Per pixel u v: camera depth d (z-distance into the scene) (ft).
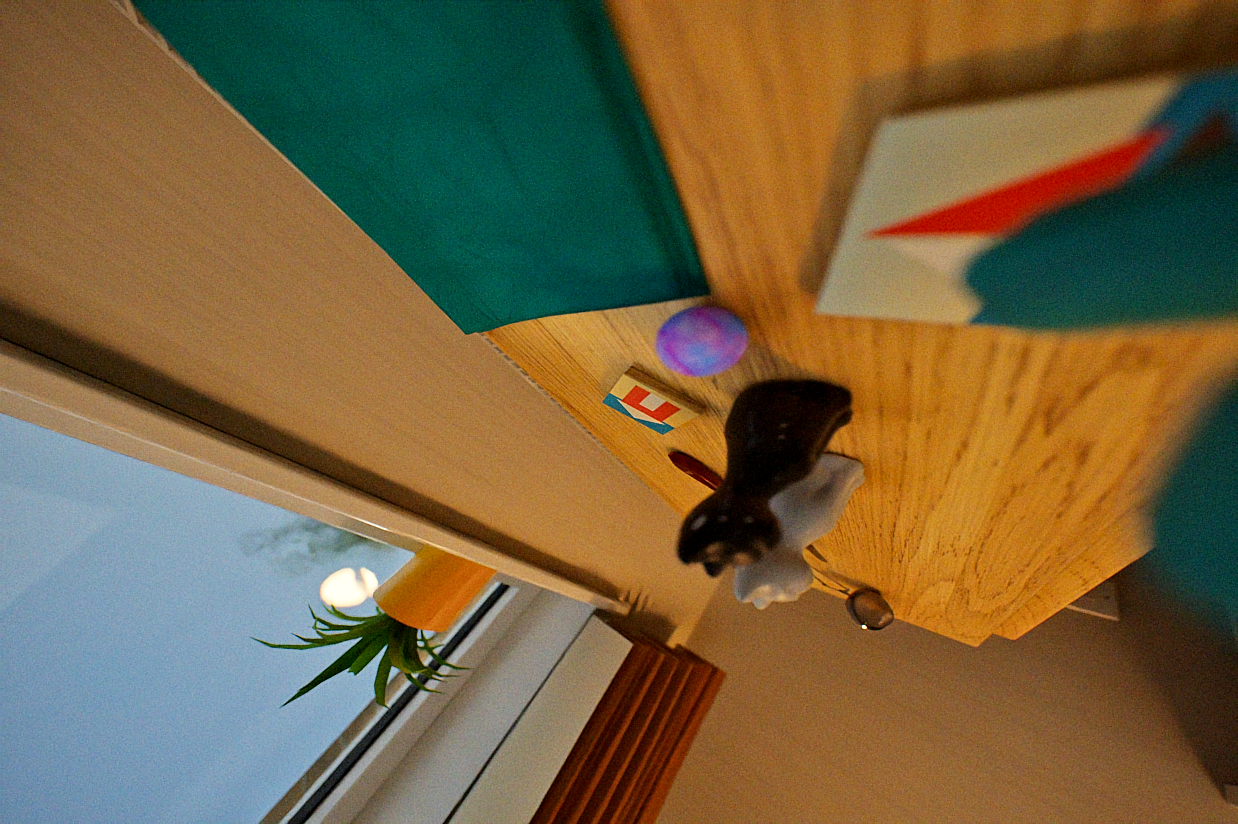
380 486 1.123
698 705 2.075
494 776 1.398
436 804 1.531
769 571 0.520
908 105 0.233
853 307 0.346
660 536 2.310
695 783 2.151
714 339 0.399
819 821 1.840
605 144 0.328
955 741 1.854
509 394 1.394
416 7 0.304
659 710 1.744
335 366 1.000
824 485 0.598
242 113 0.490
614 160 0.337
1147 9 0.172
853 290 0.331
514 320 0.709
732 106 0.275
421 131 0.414
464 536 1.259
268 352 0.900
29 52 0.631
